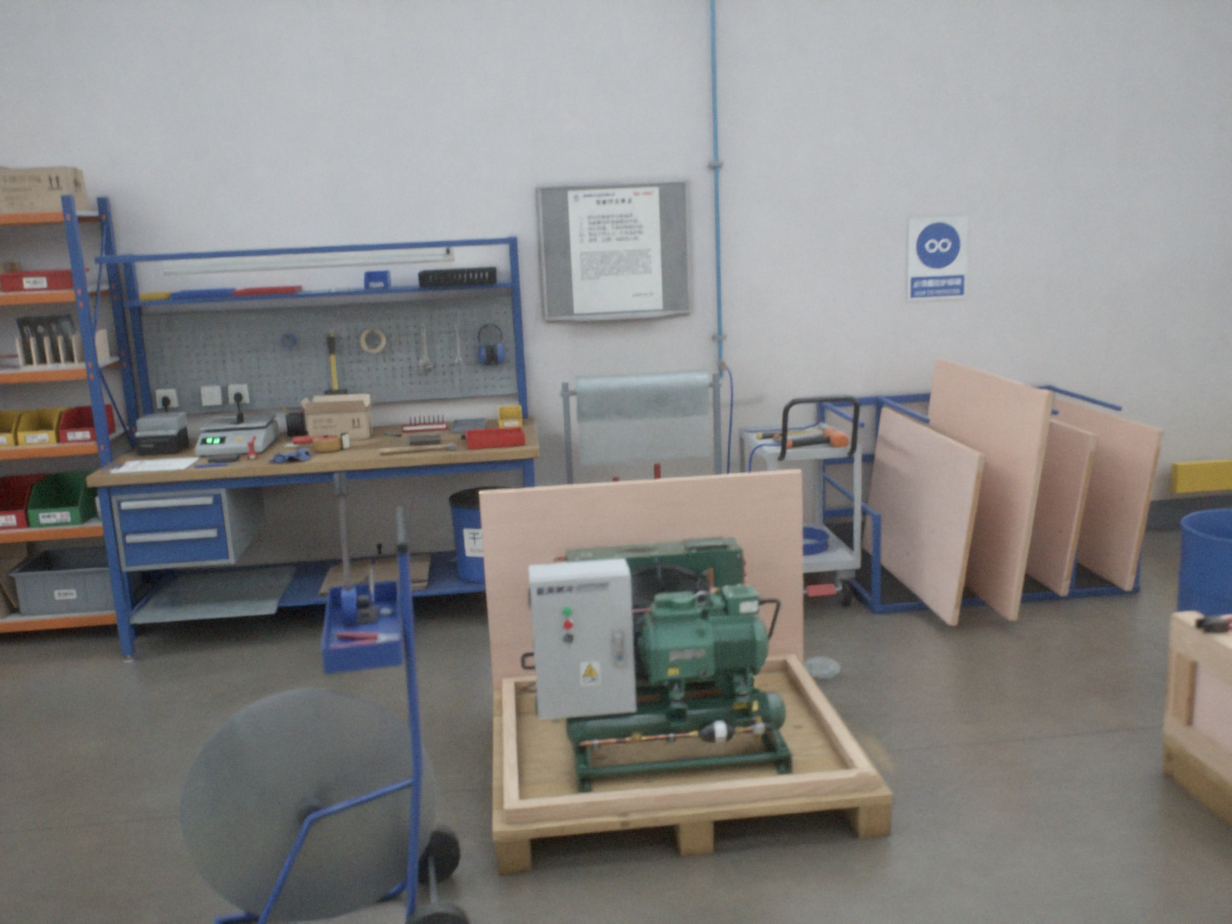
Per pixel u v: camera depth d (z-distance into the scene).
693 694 3.702
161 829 3.257
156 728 3.928
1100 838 2.996
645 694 3.662
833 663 4.220
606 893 2.852
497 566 3.716
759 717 3.151
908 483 4.959
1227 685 3.015
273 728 2.572
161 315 4.937
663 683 3.276
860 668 4.164
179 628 4.916
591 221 5.068
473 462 4.529
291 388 5.063
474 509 4.738
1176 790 3.218
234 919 2.789
